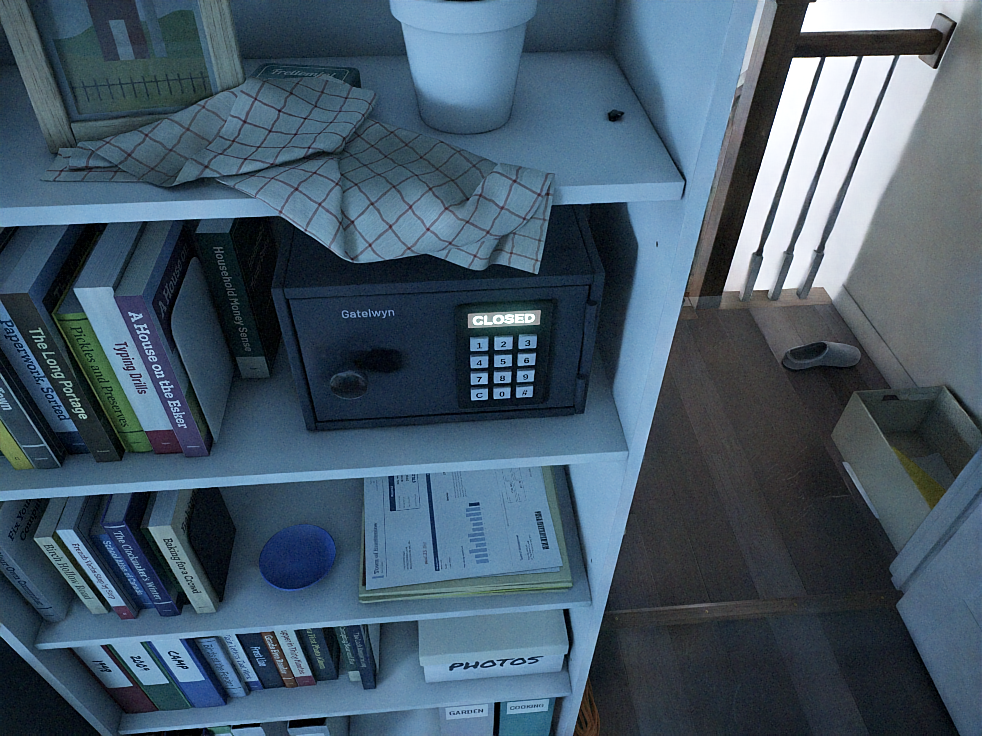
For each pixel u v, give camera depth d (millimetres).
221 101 564
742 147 2207
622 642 1730
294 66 655
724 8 468
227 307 770
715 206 2417
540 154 581
